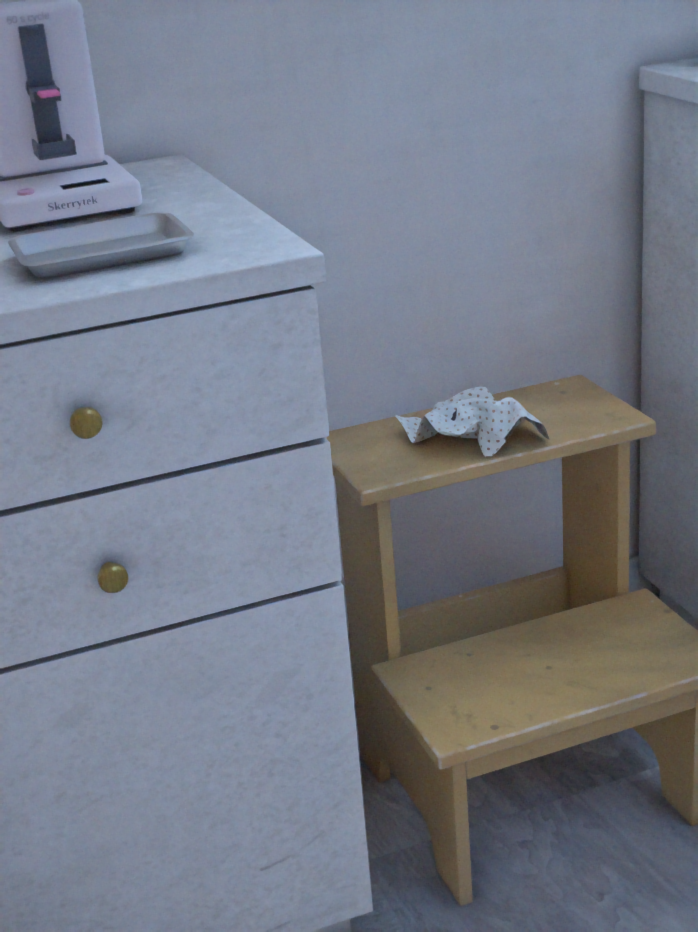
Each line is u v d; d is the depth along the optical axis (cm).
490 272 191.1
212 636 135.8
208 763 141.4
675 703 169.6
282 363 127.5
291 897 152.1
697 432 193.2
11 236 138.4
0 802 134.2
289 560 135.8
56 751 134.3
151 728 137.3
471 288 191.0
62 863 139.5
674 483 202.1
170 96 166.3
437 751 156.8
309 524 135.1
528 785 189.0
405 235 184.4
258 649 138.4
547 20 180.2
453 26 175.9
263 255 125.4
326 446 132.5
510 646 175.0
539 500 208.8
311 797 147.9
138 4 161.0
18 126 144.5
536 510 209.3
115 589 127.1
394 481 163.4
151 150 167.9
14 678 129.7
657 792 185.6
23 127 144.7
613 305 200.5
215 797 143.3
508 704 163.8
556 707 162.5
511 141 184.8
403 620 189.6
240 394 127.2
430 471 165.1
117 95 164.1
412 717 163.0
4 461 121.4
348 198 179.5
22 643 128.7
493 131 183.3
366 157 178.3
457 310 191.5
